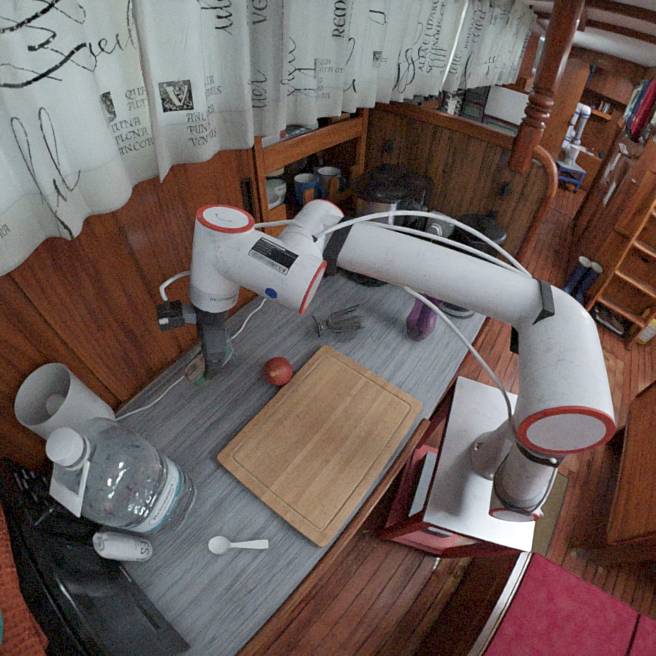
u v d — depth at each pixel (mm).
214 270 414
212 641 429
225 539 552
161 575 499
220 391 778
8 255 210
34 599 271
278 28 286
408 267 431
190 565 519
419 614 1071
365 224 455
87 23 165
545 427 311
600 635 634
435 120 801
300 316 939
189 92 271
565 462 1482
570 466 1464
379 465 649
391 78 513
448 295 435
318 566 530
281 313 945
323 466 647
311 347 870
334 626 1049
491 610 779
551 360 324
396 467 661
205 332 485
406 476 1357
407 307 970
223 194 681
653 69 1557
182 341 814
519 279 407
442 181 923
